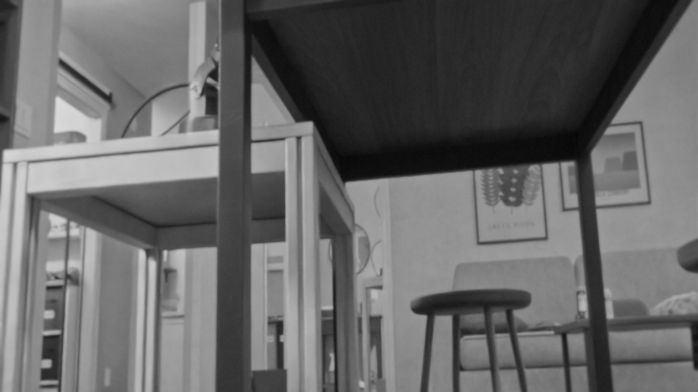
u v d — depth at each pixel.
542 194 4.287
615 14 0.951
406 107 1.258
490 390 3.338
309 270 0.826
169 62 5.379
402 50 1.029
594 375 1.363
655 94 4.296
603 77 1.164
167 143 0.883
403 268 4.373
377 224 7.722
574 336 3.300
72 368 4.856
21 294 0.880
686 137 4.215
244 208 0.744
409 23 0.949
